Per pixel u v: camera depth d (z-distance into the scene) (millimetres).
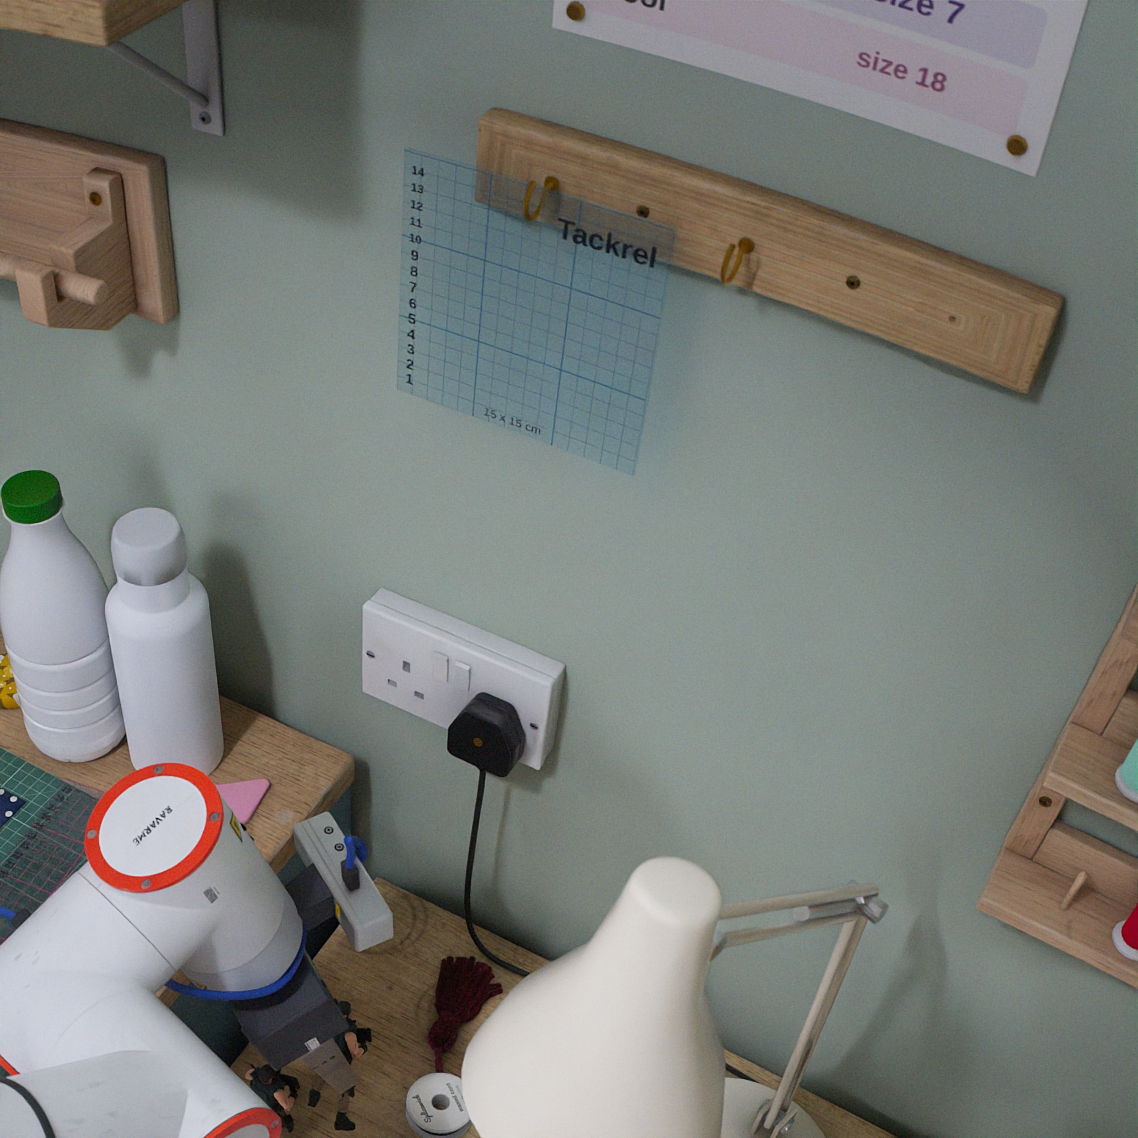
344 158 780
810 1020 960
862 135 617
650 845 1096
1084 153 565
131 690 1082
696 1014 612
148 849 806
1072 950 851
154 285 907
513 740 1030
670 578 894
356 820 1283
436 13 679
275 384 945
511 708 1022
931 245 638
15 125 869
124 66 801
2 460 1161
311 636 1127
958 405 699
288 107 770
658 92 654
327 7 707
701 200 672
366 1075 1194
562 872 1180
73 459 1114
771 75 616
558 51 664
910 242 639
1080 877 832
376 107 743
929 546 773
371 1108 1180
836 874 1009
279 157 801
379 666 1071
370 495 979
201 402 994
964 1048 1066
